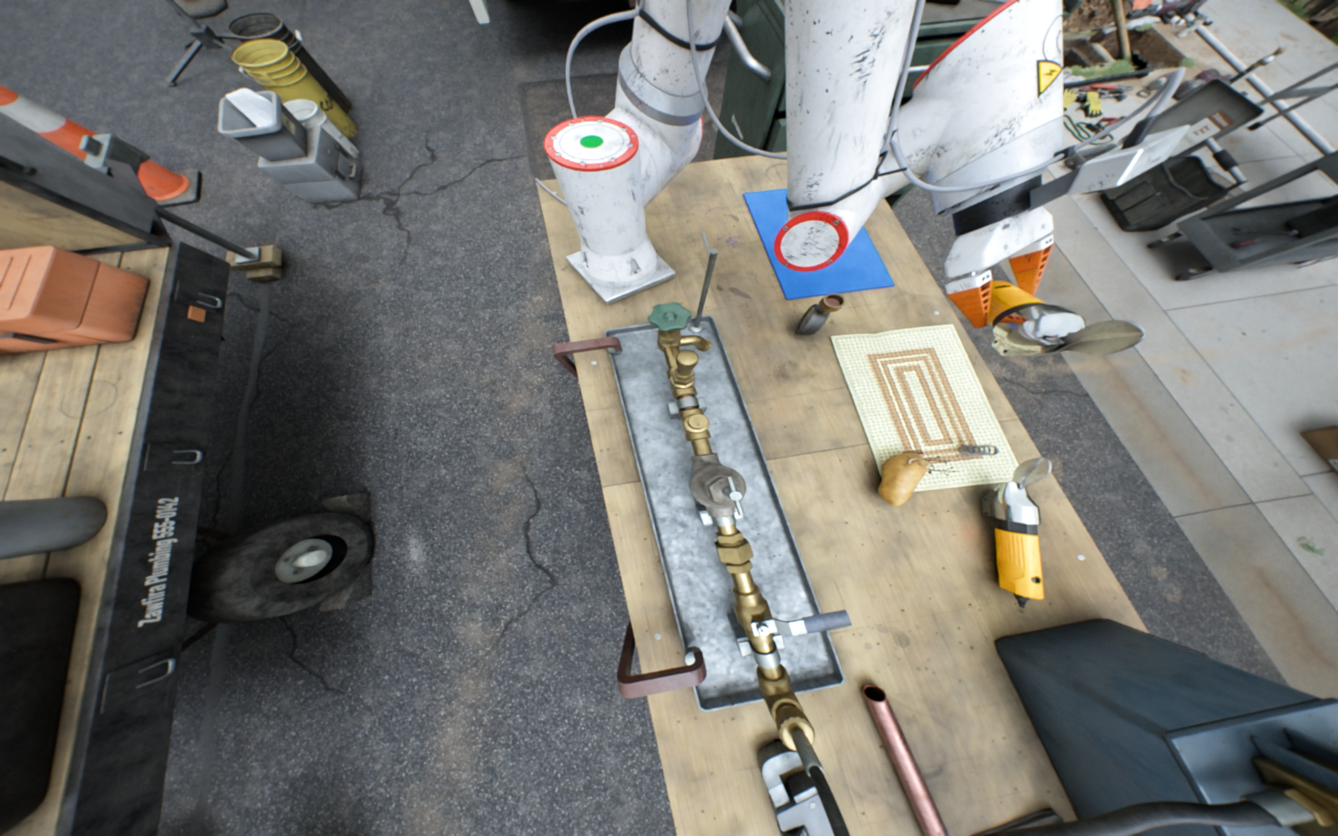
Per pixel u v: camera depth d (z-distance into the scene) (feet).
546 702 3.536
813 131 0.714
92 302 2.406
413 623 3.750
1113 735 0.970
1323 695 3.564
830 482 1.491
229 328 4.845
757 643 1.058
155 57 6.624
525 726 3.476
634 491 1.479
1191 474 4.253
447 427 4.414
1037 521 1.279
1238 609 3.797
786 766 1.143
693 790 1.178
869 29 0.552
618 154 1.067
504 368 4.663
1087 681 1.047
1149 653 1.116
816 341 1.697
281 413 4.469
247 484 4.196
